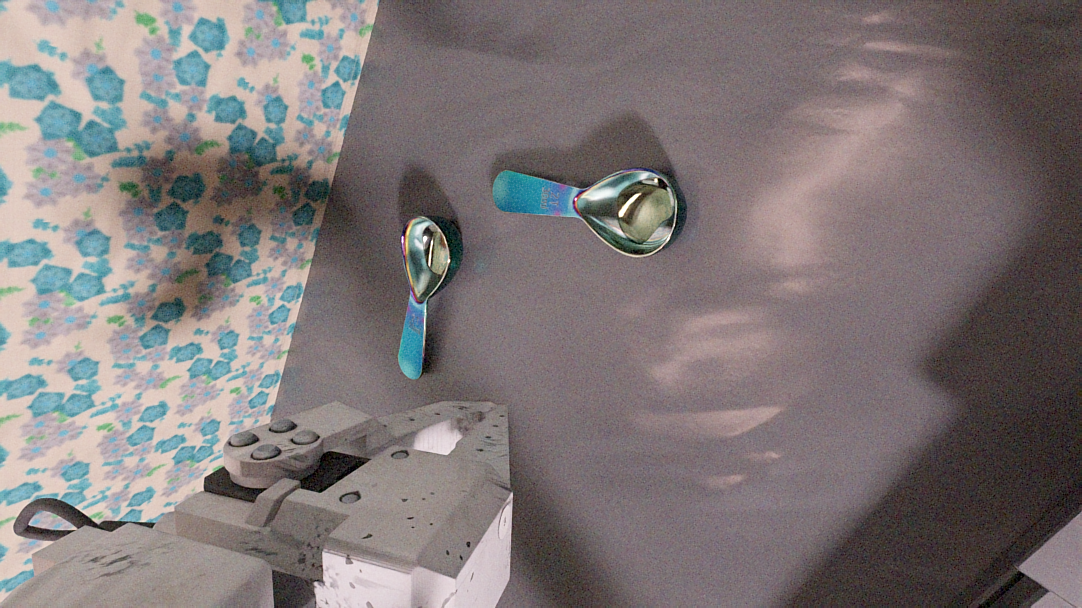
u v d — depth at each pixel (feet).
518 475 1.229
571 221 1.066
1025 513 0.745
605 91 0.991
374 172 1.348
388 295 1.382
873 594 0.863
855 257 0.813
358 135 1.361
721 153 0.897
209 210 1.227
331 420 0.479
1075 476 0.712
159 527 0.416
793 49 0.820
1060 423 0.713
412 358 1.316
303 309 1.588
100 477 1.397
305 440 0.435
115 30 0.927
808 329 0.861
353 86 1.332
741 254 0.901
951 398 0.773
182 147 1.111
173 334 1.330
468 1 1.127
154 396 1.387
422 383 1.358
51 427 1.225
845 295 0.827
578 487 1.144
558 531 1.189
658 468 1.037
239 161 1.218
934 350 0.776
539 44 1.051
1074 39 0.657
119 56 0.950
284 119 1.244
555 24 1.027
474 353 1.251
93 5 0.888
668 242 0.888
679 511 1.025
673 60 0.918
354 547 0.336
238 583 0.264
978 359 0.750
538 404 1.171
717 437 0.966
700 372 0.967
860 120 0.786
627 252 0.933
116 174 1.047
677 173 0.940
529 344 1.162
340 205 1.435
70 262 1.070
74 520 0.362
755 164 0.871
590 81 1.005
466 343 1.260
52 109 0.921
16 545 1.321
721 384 0.949
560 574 1.202
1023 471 0.740
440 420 0.578
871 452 0.837
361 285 1.433
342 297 1.483
